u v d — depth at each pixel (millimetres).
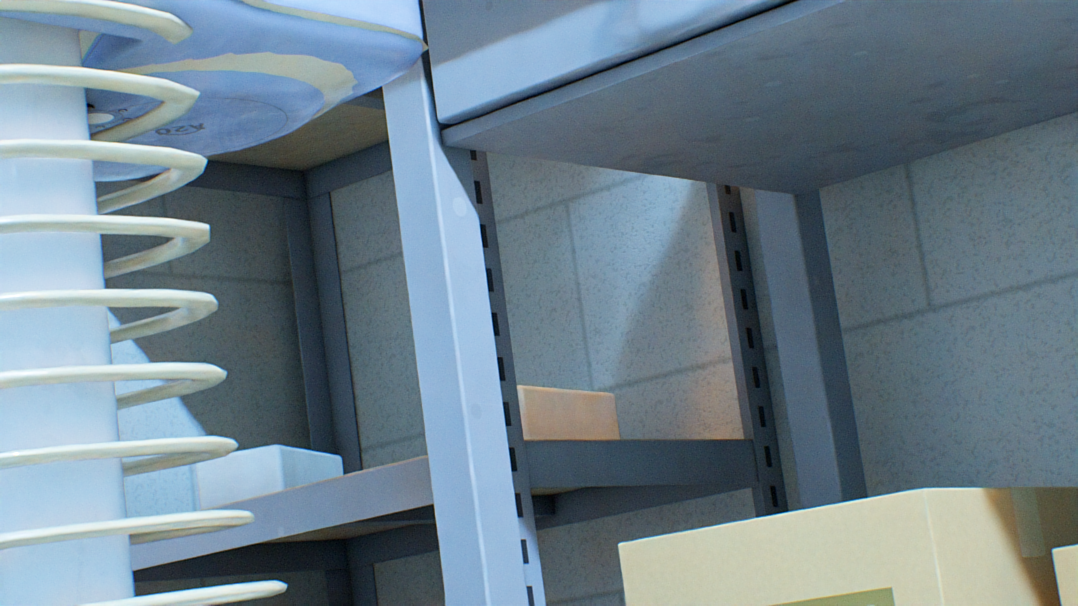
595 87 1605
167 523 1090
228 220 2534
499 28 1650
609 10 1582
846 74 1654
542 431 2013
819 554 1586
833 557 1579
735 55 1563
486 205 1913
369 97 2257
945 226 2050
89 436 1134
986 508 1607
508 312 2394
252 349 2518
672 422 2242
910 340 2068
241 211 2552
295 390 2553
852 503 1573
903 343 2072
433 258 1685
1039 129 1993
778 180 1979
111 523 1068
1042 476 1974
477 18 1665
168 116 1217
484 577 1635
